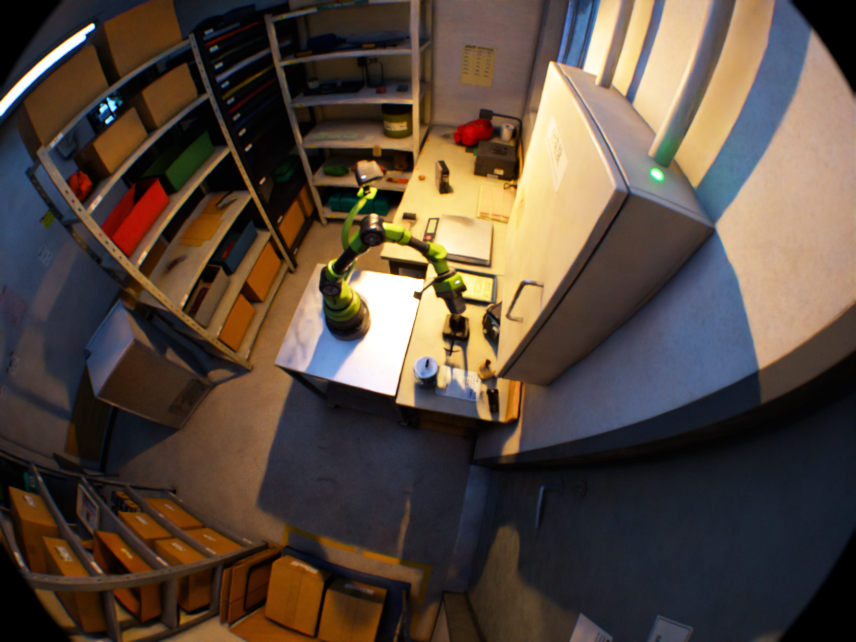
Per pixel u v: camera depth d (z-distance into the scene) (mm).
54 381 942
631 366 368
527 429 799
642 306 364
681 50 191
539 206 533
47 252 822
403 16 1221
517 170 1610
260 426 1725
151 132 780
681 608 151
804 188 77
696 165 234
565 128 383
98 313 1441
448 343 1114
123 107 629
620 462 471
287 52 1455
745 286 169
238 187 1603
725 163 181
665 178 246
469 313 1175
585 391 504
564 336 484
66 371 1084
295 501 1506
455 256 1269
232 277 1692
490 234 1318
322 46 1261
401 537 1432
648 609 208
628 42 327
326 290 900
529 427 786
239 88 1142
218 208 1507
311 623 877
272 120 1543
